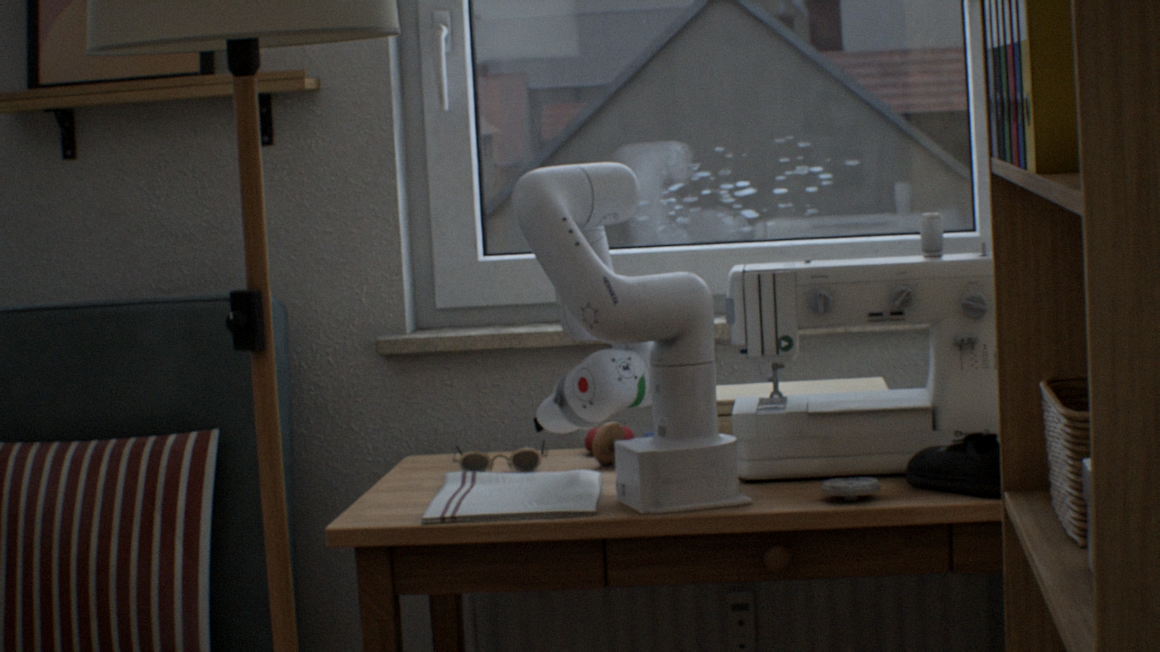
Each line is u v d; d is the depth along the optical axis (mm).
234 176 3529
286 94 3508
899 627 3396
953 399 2930
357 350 3537
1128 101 1539
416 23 3577
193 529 3250
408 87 3589
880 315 2956
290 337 3546
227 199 3534
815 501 2813
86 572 3186
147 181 3544
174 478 3261
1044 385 2338
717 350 3481
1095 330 1557
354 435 3551
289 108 3510
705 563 2813
